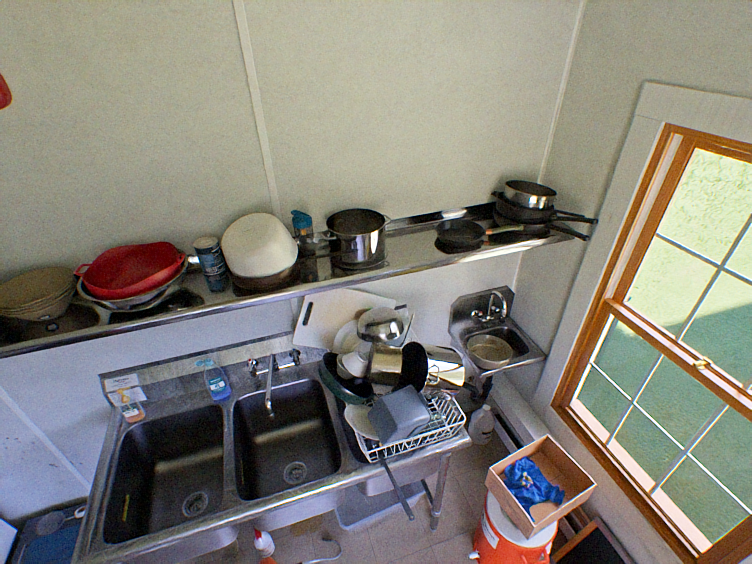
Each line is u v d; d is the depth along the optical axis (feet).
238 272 4.305
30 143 3.712
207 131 4.118
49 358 5.036
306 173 4.702
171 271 4.054
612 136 4.557
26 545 5.978
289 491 4.561
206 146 4.196
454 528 7.016
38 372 5.100
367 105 4.473
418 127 4.809
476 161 5.338
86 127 3.776
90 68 3.538
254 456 6.142
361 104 4.446
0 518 6.383
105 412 5.813
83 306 4.266
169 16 3.503
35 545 5.952
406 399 4.683
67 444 5.936
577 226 5.344
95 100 3.680
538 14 4.487
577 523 6.679
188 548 4.753
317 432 6.511
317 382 6.053
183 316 4.180
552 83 5.030
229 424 5.425
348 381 5.528
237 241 4.212
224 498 4.604
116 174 4.083
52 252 4.322
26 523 6.325
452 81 4.618
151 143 4.022
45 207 4.053
